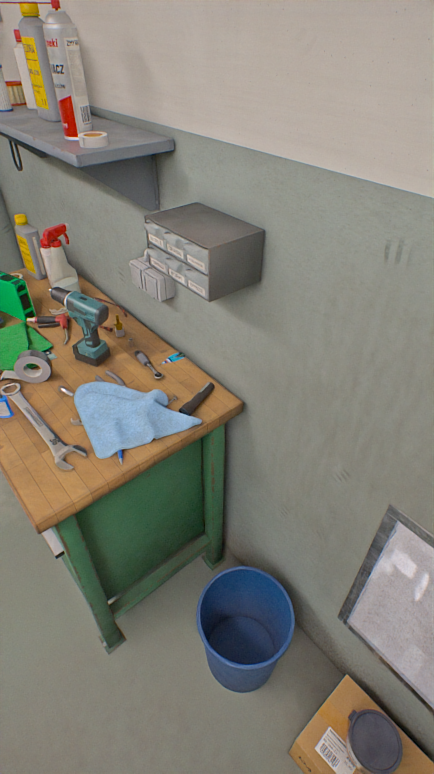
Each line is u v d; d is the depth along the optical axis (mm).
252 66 737
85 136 895
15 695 1417
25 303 1471
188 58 841
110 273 1557
